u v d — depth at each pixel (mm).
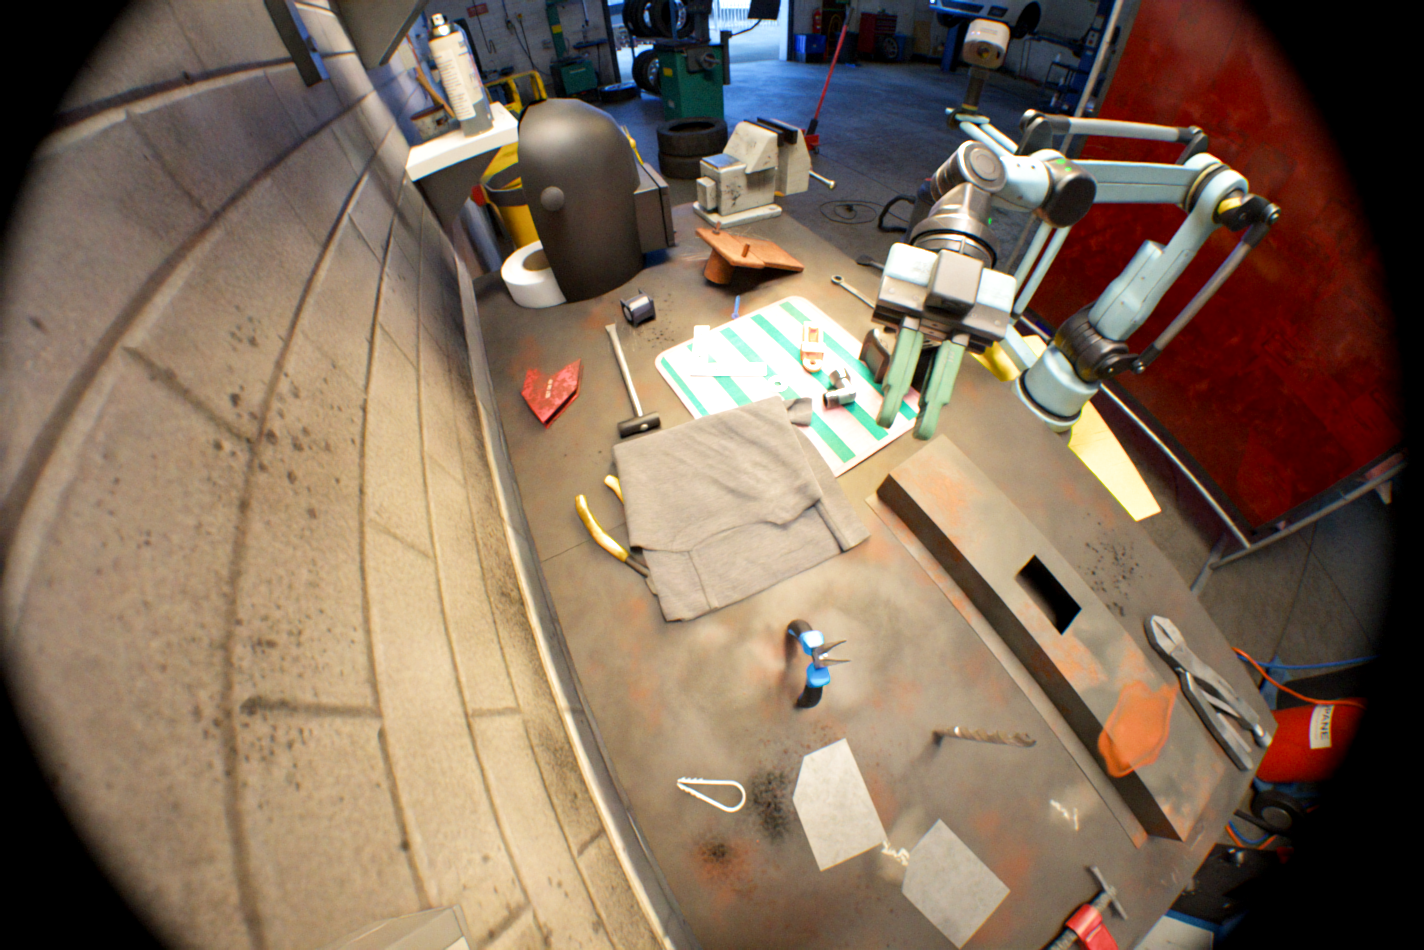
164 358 98
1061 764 257
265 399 154
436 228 723
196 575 90
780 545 404
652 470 451
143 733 52
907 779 278
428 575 247
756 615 371
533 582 456
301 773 94
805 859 254
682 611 368
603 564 412
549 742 286
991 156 242
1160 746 212
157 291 98
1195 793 180
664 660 356
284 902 60
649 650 362
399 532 236
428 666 199
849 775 286
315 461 179
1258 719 205
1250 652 819
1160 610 308
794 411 488
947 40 5688
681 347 571
